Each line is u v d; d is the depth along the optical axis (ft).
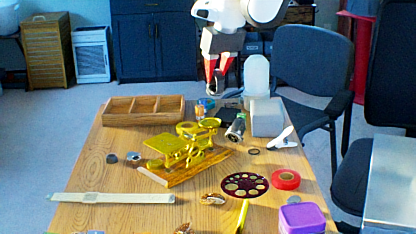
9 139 9.967
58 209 3.419
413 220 3.079
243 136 4.452
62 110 11.360
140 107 5.082
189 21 12.133
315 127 6.563
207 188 3.661
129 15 11.997
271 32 12.713
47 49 12.205
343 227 6.491
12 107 11.628
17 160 9.105
